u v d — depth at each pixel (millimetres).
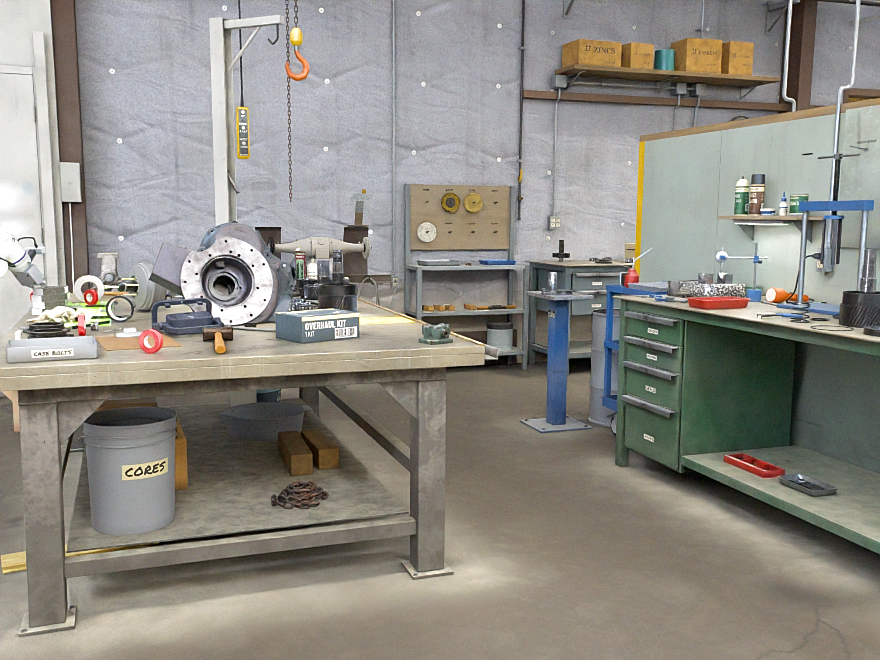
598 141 7567
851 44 8338
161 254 3378
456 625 2712
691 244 4994
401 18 6867
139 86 6296
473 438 4978
